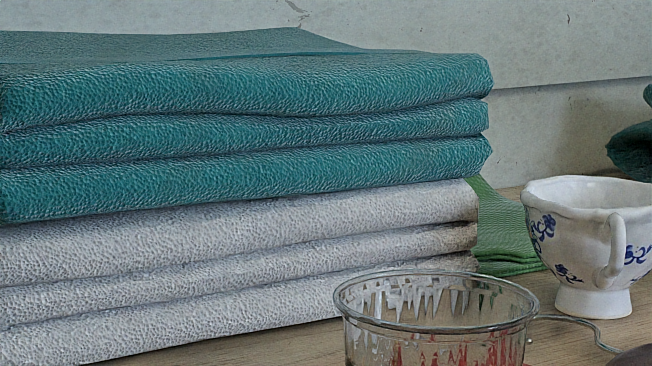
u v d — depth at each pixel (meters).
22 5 0.988
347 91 0.829
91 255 0.755
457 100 0.902
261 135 0.804
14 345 0.742
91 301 0.766
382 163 0.859
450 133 0.891
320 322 0.863
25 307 0.744
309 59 0.862
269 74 0.802
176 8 1.058
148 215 0.797
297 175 0.818
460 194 0.904
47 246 0.742
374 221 0.862
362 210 0.855
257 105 0.798
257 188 0.805
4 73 0.726
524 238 1.037
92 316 0.777
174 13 1.057
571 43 1.295
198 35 0.953
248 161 0.803
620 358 0.769
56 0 1.002
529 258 0.989
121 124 0.751
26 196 0.721
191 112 0.783
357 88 0.834
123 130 0.750
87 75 0.735
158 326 0.791
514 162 1.282
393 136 0.866
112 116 0.757
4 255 0.727
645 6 1.345
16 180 0.721
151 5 1.045
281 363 0.788
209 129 0.783
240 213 0.816
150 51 0.874
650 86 1.253
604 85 1.337
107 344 0.772
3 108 0.705
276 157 0.816
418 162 0.875
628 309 0.889
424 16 1.193
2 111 0.705
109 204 0.753
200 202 0.795
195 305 0.807
